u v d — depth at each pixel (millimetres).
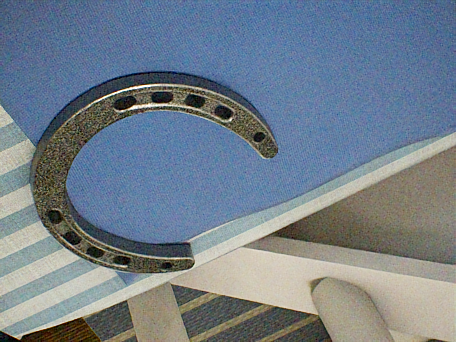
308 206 435
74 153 351
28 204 377
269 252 456
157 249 411
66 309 430
